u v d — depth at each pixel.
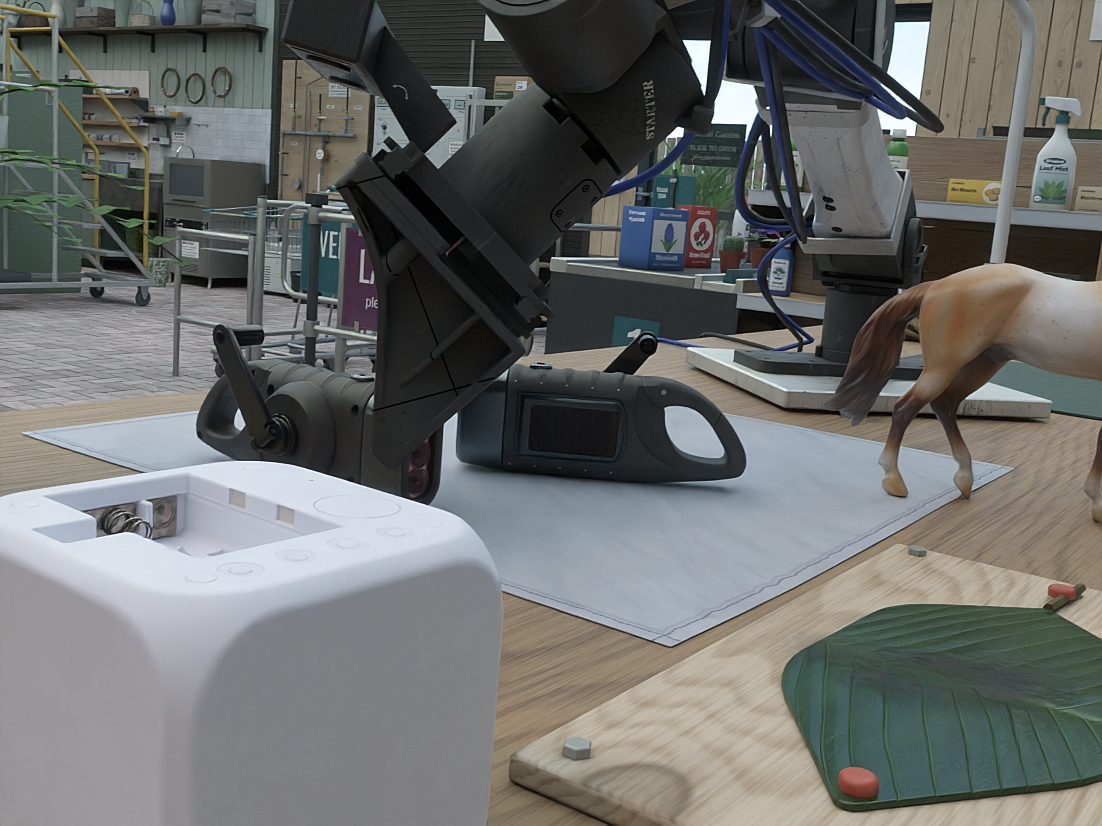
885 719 0.331
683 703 0.336
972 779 0.299
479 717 0.239
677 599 0.447
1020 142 1.557
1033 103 7.055
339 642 0.204
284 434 0.528
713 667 0.364
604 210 8.869
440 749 0.231
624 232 3.774
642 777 0.291
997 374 1.201
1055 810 0.291
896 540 0.557
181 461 0.595
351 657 0.207
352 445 0.526
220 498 0.253
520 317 0.514
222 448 0.590
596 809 0.284
